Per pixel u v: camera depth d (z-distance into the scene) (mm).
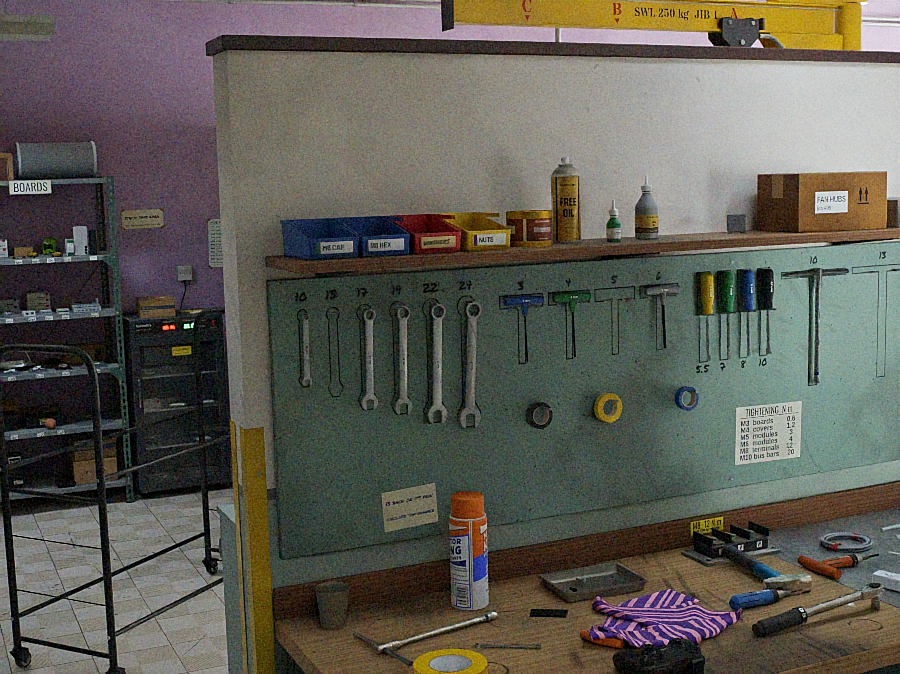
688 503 3031
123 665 4614
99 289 7216
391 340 2624
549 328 2785
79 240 6807
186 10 7249
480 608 2615
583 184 2804
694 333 2957
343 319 2572
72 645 4826
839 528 3121
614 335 2861
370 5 7701
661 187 2894
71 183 6644
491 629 2498
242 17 7394
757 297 3025
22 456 6823
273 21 7477
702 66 2906
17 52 6878
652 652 2227
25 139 6948
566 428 2833
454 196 2670
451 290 2670
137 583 5560
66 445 7234
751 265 3007
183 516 6657
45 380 7143
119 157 7180
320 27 7606
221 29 7349
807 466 3155
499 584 2771
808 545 2989
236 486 2630
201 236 7437
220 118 2513
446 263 2417
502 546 2819
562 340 2803
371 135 2574
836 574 2728
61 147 6732
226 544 3082
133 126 7194
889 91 3159
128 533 6358
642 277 2876
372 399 2597
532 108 2727
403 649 2404
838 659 2303
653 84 2853
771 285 3001
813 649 2344
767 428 3084
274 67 2471
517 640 2435
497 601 2661
